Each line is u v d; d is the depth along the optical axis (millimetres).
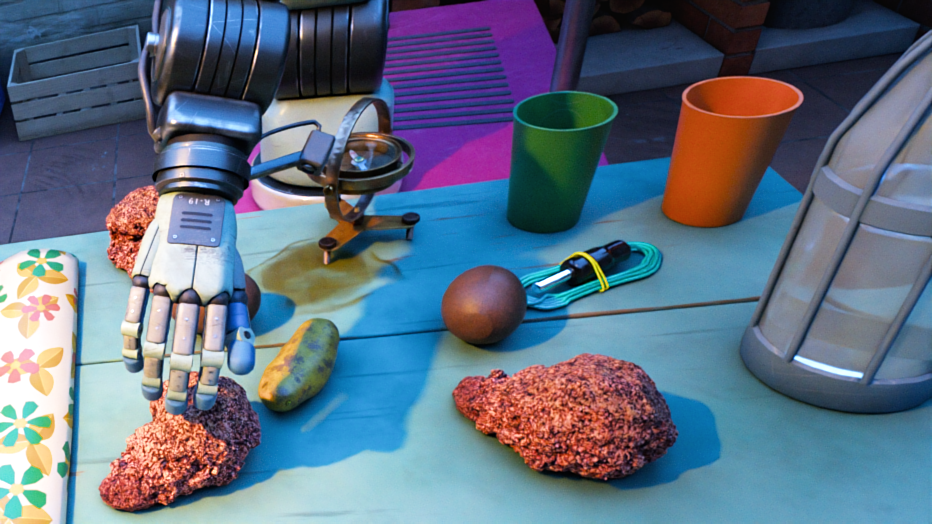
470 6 1460
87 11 3020
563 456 540
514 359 648
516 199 755
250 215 886
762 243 685
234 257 544
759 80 680
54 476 639
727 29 2202
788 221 698
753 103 691
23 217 2524
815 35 2187
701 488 530
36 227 2460
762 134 650
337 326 722
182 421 589
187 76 551
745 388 581
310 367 645
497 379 599
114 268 866
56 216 2484
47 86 2809
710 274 671
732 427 559
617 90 2304
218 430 587
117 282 846
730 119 650
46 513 610
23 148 2895
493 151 1095
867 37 2149
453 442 600
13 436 670
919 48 452
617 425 516
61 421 687
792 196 721
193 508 607
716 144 667
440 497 568
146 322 785
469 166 1081
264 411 665
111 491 614
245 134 546
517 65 1259
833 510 500
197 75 553
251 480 615
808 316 531
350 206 821
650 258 694
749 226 704
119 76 2772
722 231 707
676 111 2186
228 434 587
